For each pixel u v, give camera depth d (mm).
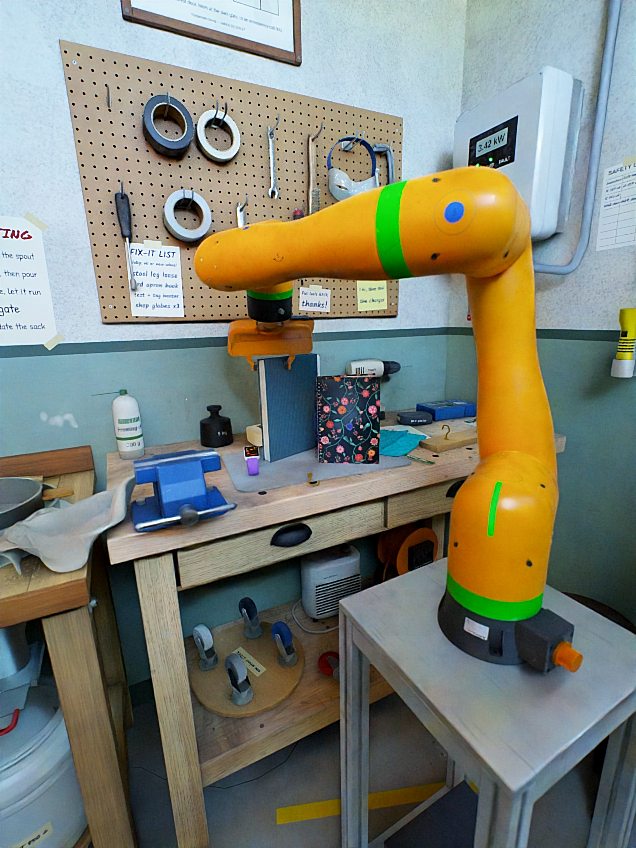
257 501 848
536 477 599
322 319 1397
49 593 648
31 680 854
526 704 516
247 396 1337
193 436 1287
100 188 1025
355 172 1311
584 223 1118
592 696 525
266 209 1214
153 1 1001
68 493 866
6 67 920
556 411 1288
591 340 1166
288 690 1146
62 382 1099
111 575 1268
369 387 981
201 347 1239
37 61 940
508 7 1252
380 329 1508
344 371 1479
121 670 1268
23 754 850
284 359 1032
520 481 566
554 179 1104
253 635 1342
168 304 1151
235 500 855
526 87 1073
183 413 1258
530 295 658
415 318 1568
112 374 1148
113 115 1005
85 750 776
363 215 547
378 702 1396
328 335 1419
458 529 585
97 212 1033
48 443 1116
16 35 916
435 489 1122
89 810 807
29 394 1072
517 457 649
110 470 1042
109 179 1029
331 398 999
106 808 823
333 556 1428
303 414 1113
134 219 1072
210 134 1107
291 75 1186
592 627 639
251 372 1326
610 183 1071
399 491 990
